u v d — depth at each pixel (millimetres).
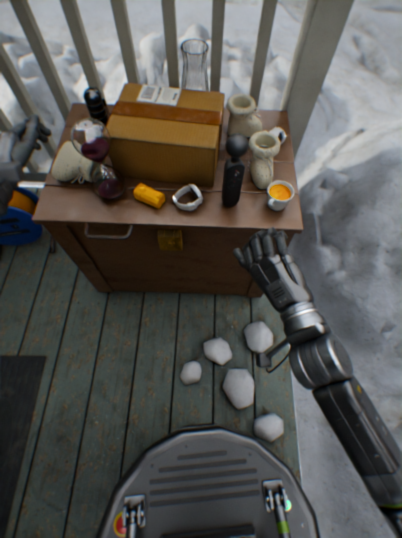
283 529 637
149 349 1104
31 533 868
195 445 753
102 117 756
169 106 723
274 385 1059
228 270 981
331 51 792
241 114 780
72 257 912
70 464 943
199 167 723
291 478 729
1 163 382
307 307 455
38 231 1186
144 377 1061
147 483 717
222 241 819
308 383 433
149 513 692
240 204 761
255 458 744
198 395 1040
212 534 653
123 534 673
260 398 1040
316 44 778
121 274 1033
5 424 421
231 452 748
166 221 733
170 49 823
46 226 762
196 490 712
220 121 704
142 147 691
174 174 756
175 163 721
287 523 648
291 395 1046
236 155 594
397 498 396
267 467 736
